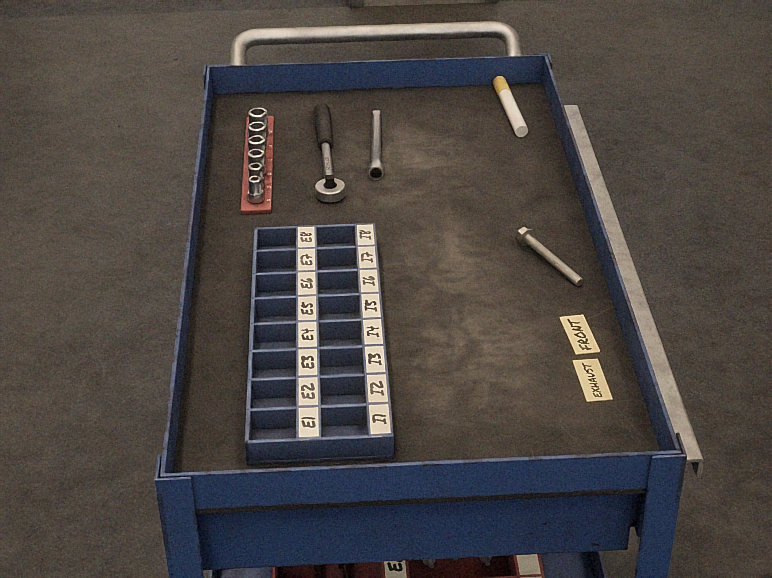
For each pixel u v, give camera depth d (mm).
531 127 1670
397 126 1676
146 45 3755
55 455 2409
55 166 3226
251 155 1553
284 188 1560
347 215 1512
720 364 2599
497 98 1733
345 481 1134
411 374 1285
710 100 3464
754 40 3744
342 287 1390
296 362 1259
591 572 1538
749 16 3871
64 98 3506
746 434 2437
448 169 1591
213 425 1229
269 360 1280
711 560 2193
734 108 3428
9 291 2815
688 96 3482
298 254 1403
